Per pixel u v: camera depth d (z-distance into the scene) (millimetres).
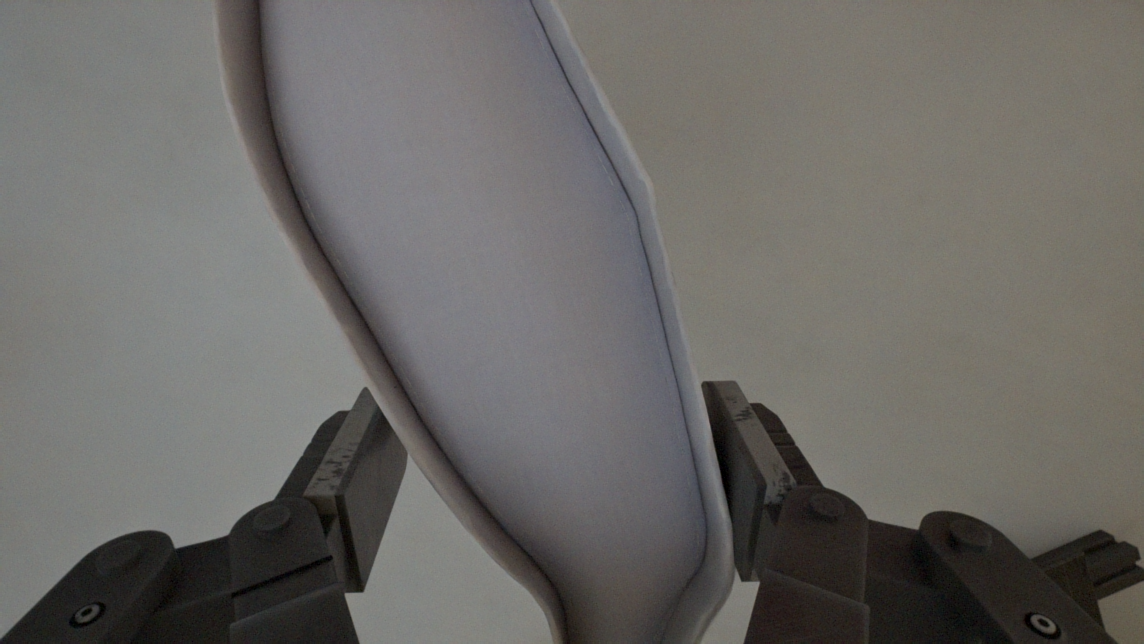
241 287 389
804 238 415
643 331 124
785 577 71
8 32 359
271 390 399
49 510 398
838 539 83
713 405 120
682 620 117
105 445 395
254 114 127
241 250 386
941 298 429
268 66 136
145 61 367
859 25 399
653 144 398
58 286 380
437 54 121
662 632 122
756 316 420
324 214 127
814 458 437
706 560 123
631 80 392
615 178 132
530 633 438
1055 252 431
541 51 134
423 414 127
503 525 125
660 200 404
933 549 81
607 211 126
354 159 120
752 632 64
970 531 82
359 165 120
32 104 365
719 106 399
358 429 109
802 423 433
